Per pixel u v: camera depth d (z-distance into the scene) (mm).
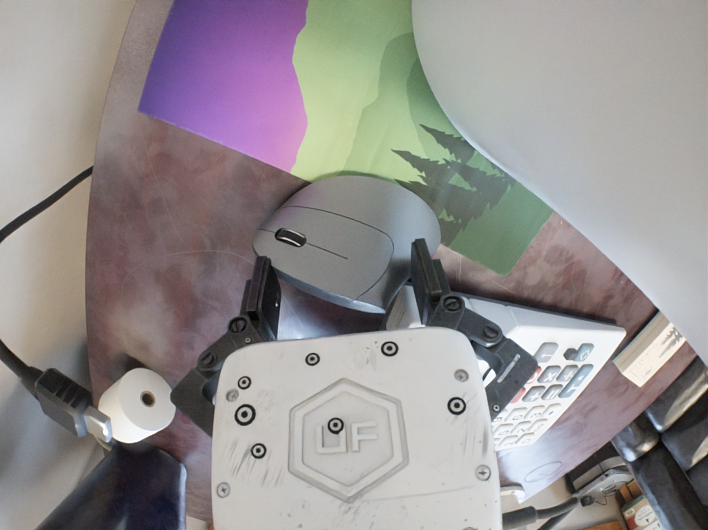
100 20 226
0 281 233
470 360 115
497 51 71
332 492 87
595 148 50
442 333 123
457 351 117
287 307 262
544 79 56
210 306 262
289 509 83
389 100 188
